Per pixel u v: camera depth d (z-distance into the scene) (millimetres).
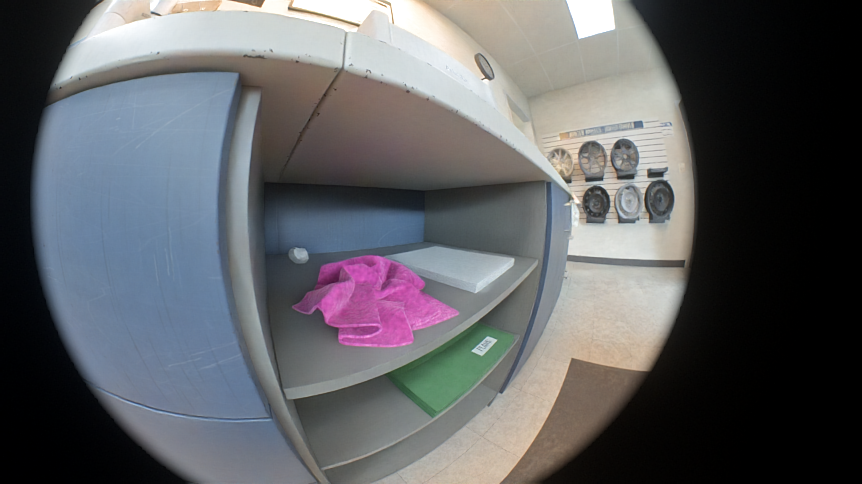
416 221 815
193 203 64
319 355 152
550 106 1855
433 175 435
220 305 66
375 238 720
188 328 55
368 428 187
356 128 175
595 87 1071
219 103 68
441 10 1121
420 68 114
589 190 1369
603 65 724
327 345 171
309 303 248
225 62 65
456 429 263
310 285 345
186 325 55
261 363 86
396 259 483
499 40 1289
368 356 155
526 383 394
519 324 399
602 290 729
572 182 1683
